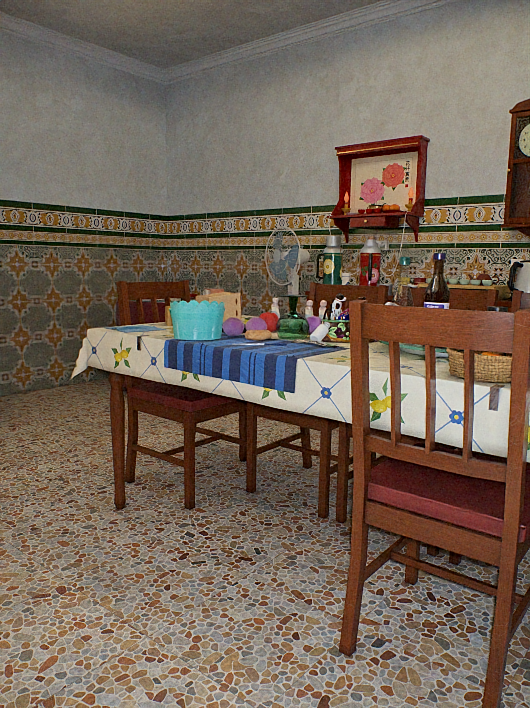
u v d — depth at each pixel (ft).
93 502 7.806
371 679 4.521
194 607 5.447
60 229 14.616
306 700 4.290
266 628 5.147
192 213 16.619
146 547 6.590
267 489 8.368
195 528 7.089
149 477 8.760
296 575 6.045
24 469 9.000
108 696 4.294
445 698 4.326
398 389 4.245
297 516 7.478
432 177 11.904
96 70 14.910
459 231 11.644
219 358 5.722
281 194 14.473
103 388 14.933
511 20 10.571
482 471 3.945
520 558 4.080
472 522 4.157
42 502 7.773
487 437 4.054
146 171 16.546
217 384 5.777
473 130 11.256
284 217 14.460
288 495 8.160
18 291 13.935
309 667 4.649
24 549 6.487
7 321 13.806
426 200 12.016
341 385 4.842
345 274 11.995
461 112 11.364
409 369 4.700
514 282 10.886
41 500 7.838
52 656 4.721
